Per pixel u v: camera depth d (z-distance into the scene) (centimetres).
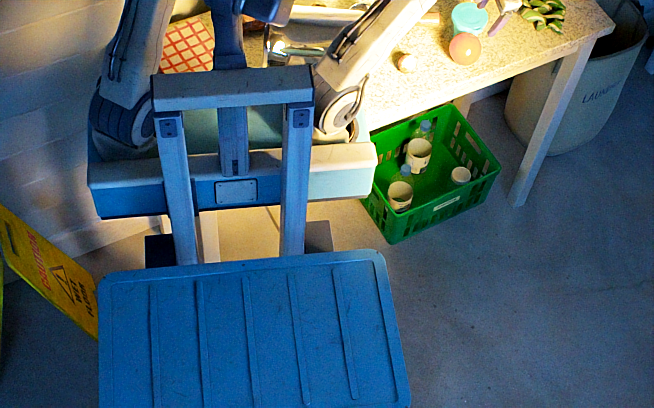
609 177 319.7
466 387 275.5
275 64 207.2
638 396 277.4
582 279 297.5
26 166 247.8
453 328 285.5
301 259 164.5
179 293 159.8
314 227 180.4
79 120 243.3
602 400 276.0
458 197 295.1
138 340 154.8
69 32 217.3
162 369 152.3
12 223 235.7
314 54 207.2
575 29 235.0
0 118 229.0
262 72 138.7
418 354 280.2
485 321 287.5
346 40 165.9
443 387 275.1
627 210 312.8
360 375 153.9
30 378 268.7
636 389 278.5
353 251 166.0
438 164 317.7
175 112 137.5
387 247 299.4
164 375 151.8
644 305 293.9
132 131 164.1
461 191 292.6
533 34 233.2
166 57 216.6
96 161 174.3
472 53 220.9
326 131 172.6
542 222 308.2
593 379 279.4
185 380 151.6
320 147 169.4
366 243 299.7
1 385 267.1
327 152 168.9
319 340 156.8
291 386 152.1
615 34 307.7
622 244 305.5
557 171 319.7
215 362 153.5
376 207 295.8
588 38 235.6
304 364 154.0
